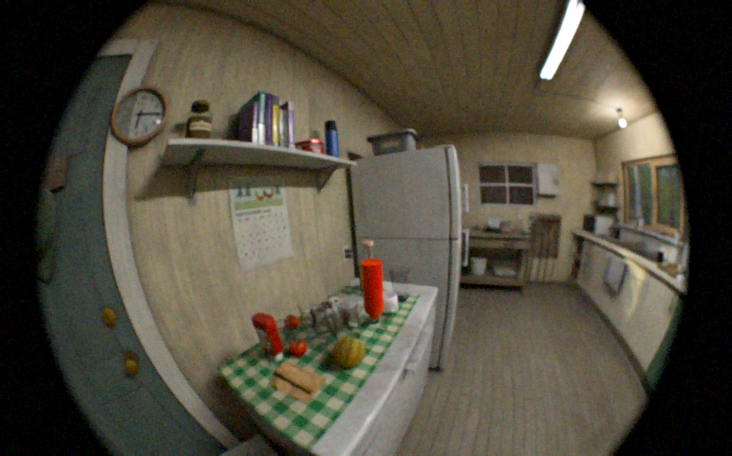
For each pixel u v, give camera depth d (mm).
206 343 553
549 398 673
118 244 274
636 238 697
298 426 315
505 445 525
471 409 884
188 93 395
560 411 521
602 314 1014
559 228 2026
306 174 1022
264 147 569
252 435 624
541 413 602
